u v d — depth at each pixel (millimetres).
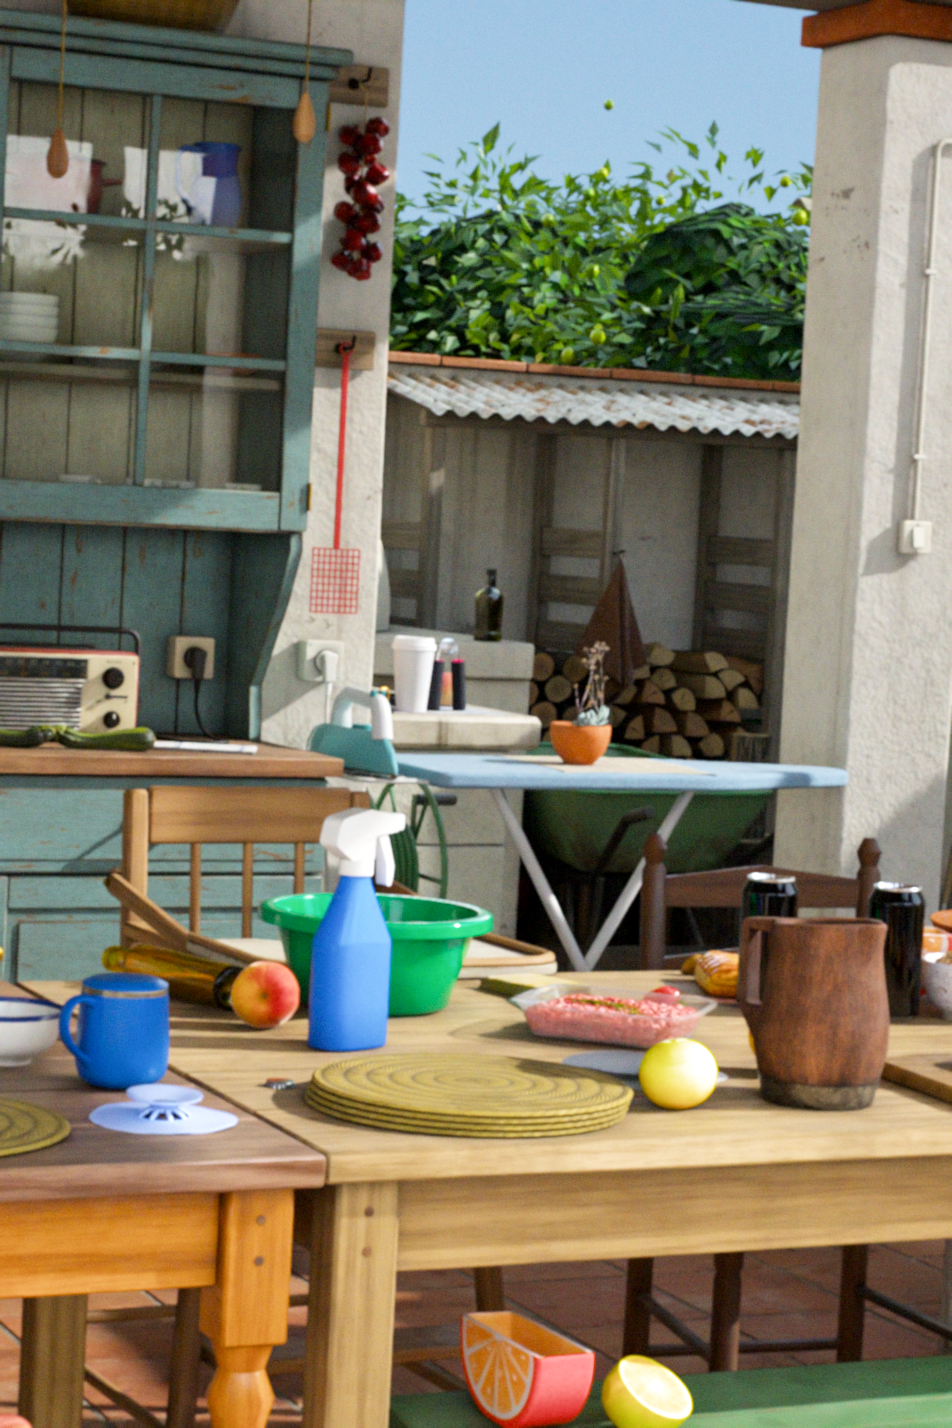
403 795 6470
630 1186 2836
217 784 5129
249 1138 2706
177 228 5186
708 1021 3480
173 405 5523
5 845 4981
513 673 8624
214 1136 2707
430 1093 2832
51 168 2986
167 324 5507
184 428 5535
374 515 5720
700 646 10444
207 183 5332
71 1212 2600
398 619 9657
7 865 4987
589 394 10148
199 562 5567
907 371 5919
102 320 5456
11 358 5208
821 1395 3084
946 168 5921
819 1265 5555
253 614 5488
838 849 5940
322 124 5277
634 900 9657
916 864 6014
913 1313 4212
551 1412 2881
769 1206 2901
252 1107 2845
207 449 5557
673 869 8725
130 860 4030
